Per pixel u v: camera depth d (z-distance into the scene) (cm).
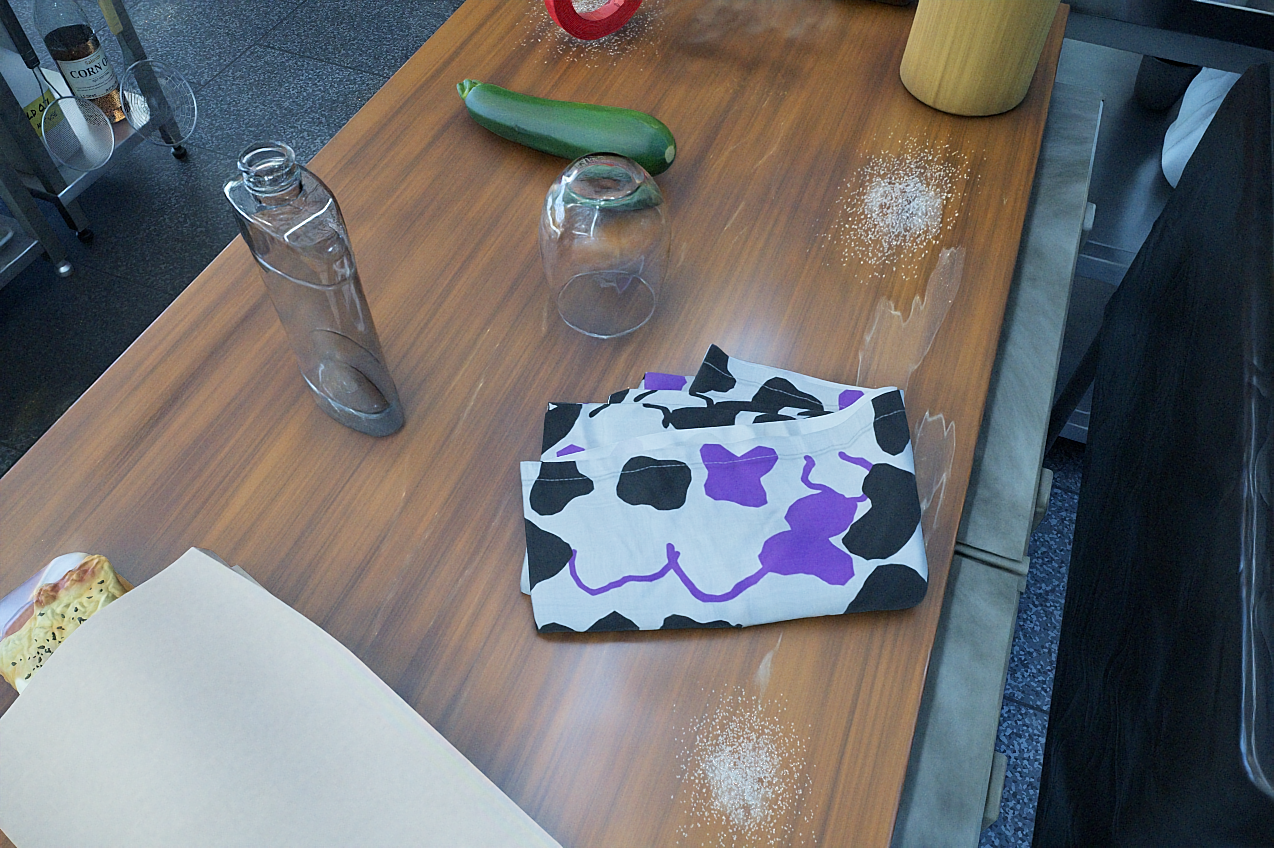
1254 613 45.6
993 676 56.6
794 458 55.7
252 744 42.7
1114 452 75.2
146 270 185.2
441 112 79.3
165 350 62.8
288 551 53.6
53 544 53.7
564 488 55.2
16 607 49.1
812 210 72.0
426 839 42.7
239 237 69.6
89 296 180.7
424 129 77.8
